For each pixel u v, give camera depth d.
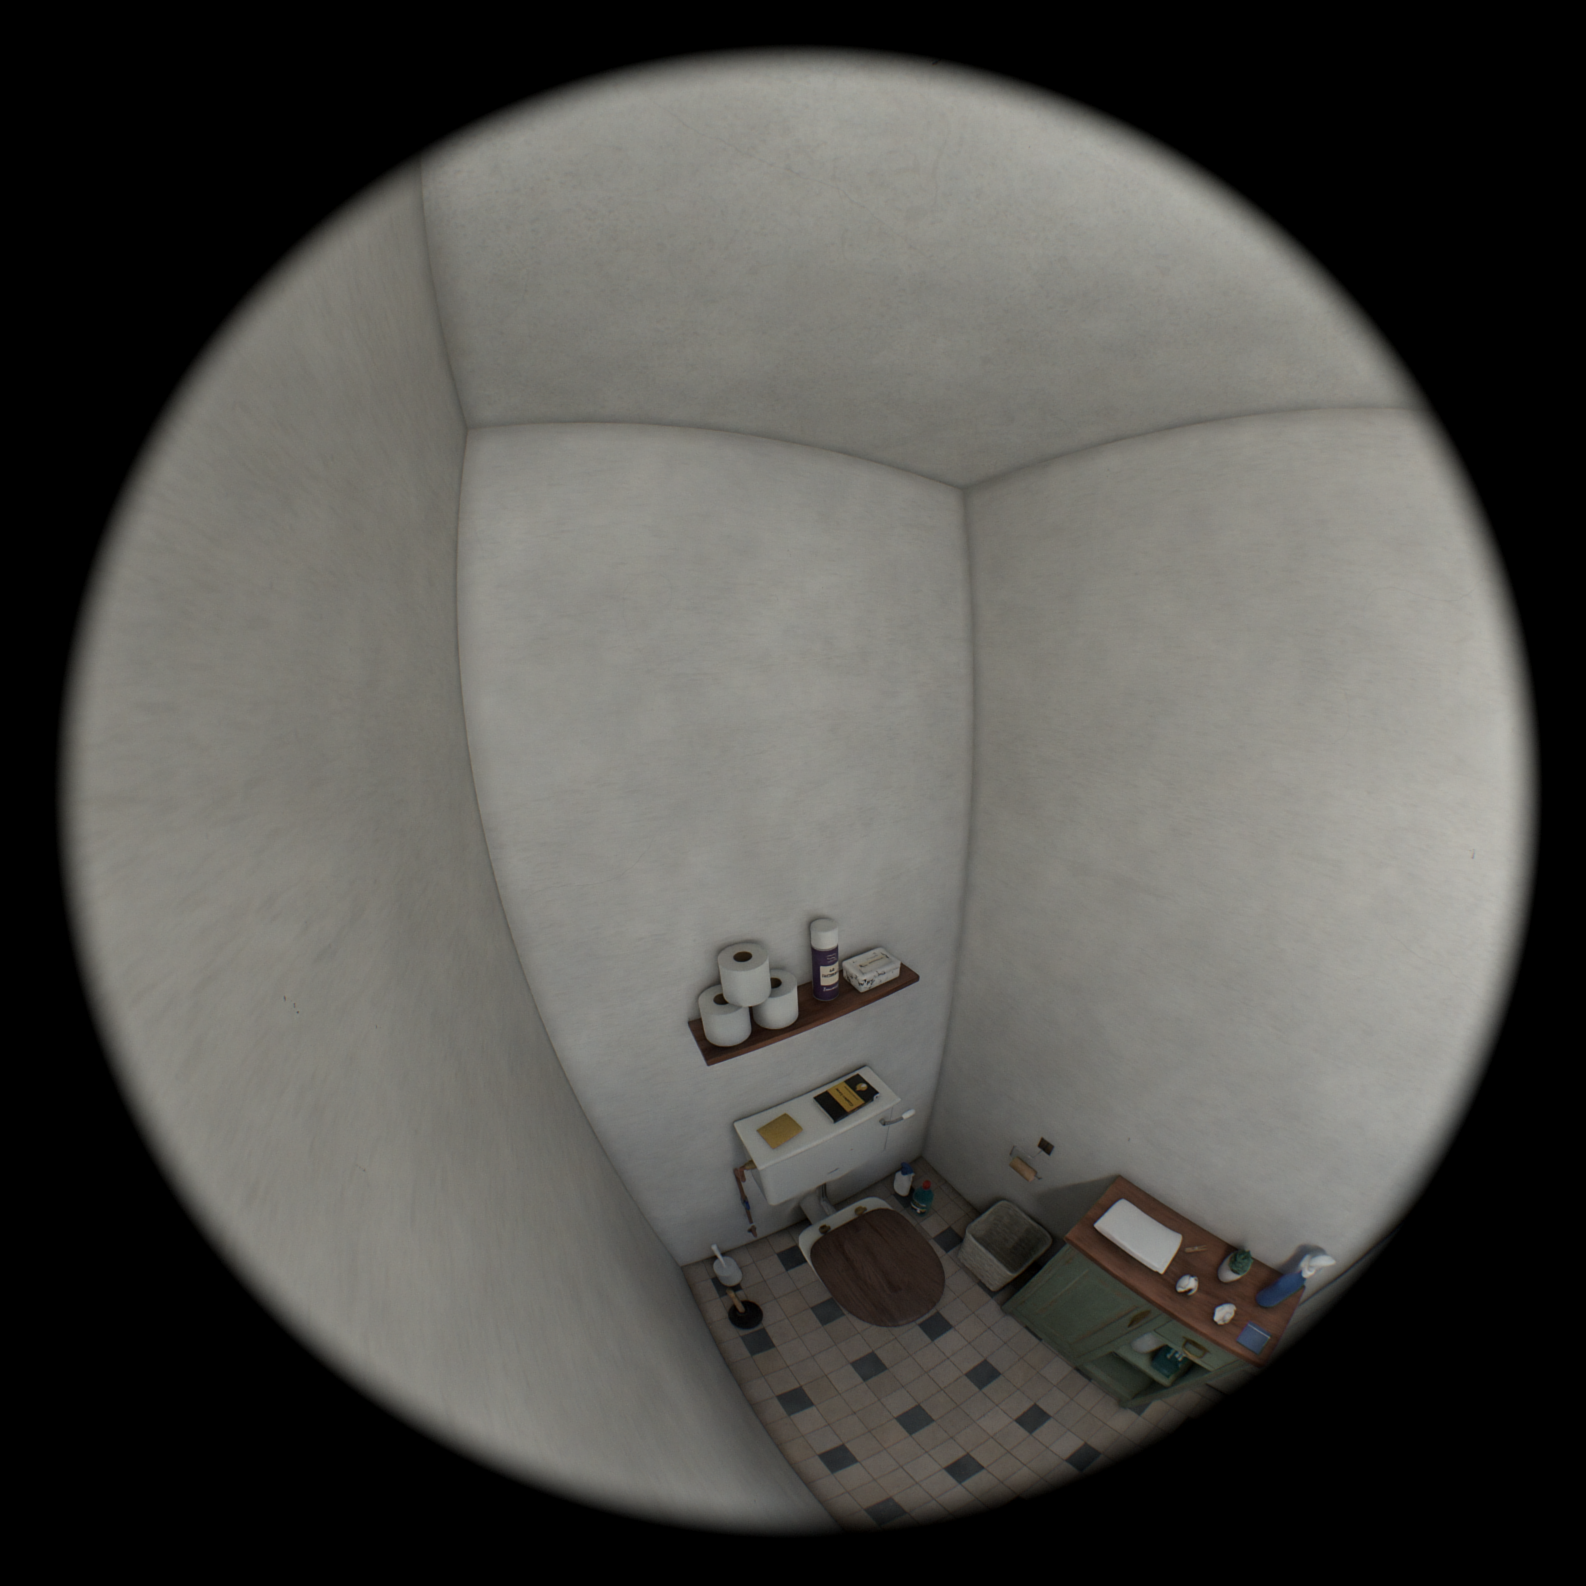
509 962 0.700
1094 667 0.889
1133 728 0.829
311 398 0.109
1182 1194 0.626
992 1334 0.786
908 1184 1.512
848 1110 1.142
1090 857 0.971
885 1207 1.208
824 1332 0.912
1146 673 0.776
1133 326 0.313
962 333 0.442
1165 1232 0.569
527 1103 0.512
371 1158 0.138
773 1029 0.975
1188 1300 0.348
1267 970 0.561
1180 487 0.581
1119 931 0.905
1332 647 0.402
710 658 0.875
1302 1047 0.453
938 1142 1.624
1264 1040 0.541
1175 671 0.714
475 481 0.580
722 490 0.807
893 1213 1.148
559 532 0.684
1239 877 0.632
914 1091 1.543
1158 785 0.792
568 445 0.644
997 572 1.072
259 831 0.134
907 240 0.267
